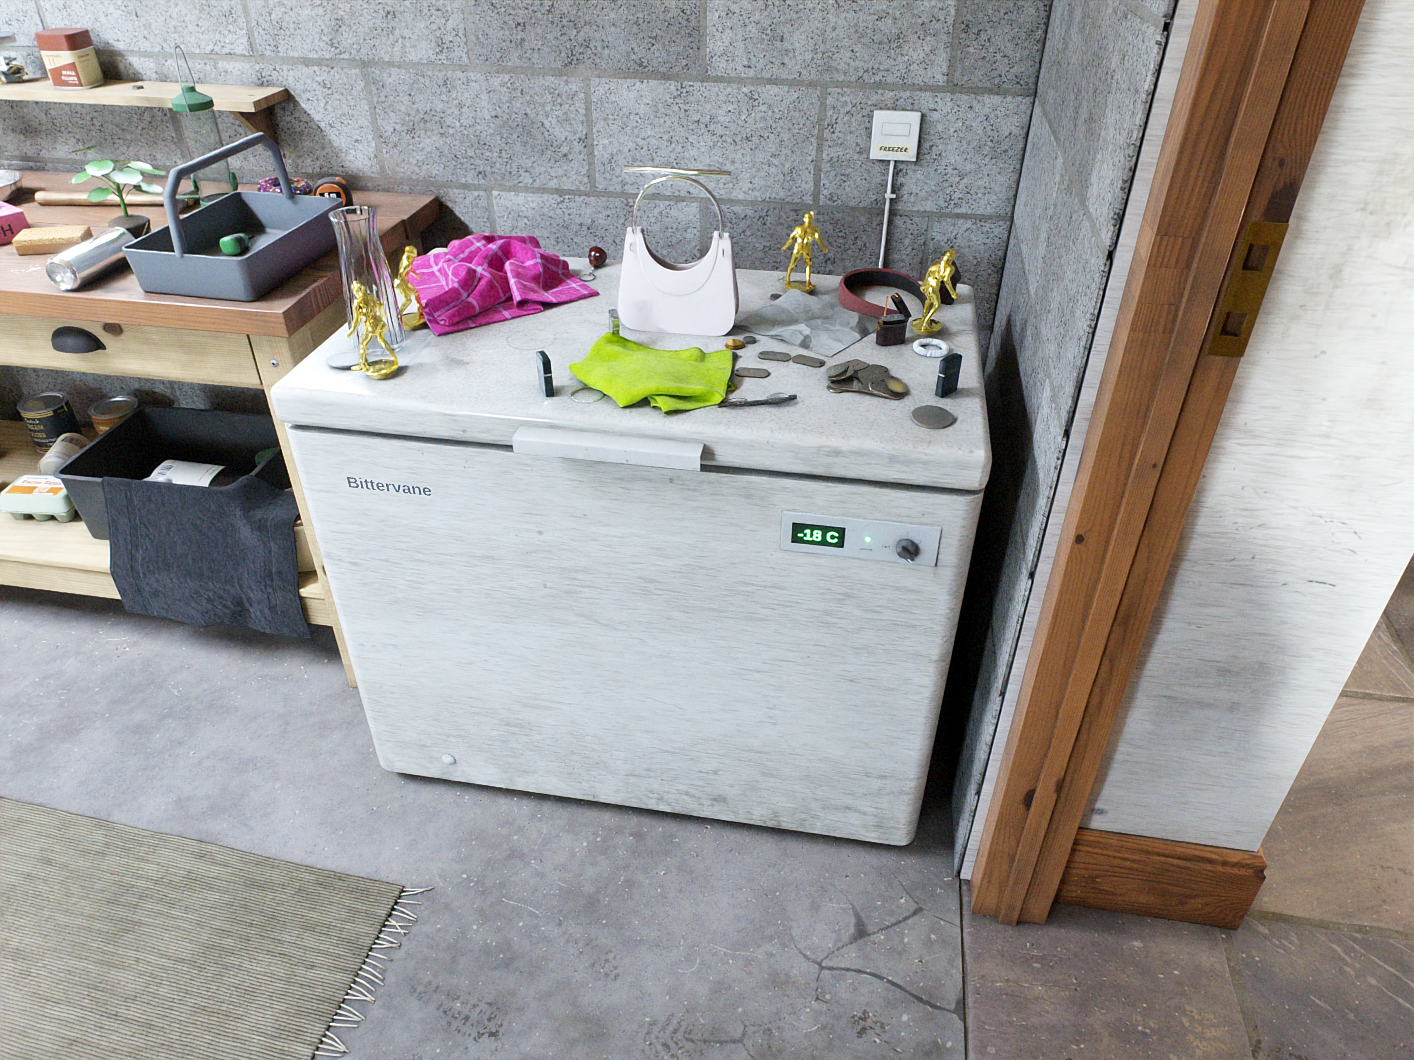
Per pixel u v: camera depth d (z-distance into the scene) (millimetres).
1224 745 1457
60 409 2376
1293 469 1189
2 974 1572
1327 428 1153
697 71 1828
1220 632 1343
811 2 1729
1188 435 1116
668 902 1693
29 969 1579
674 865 1753
